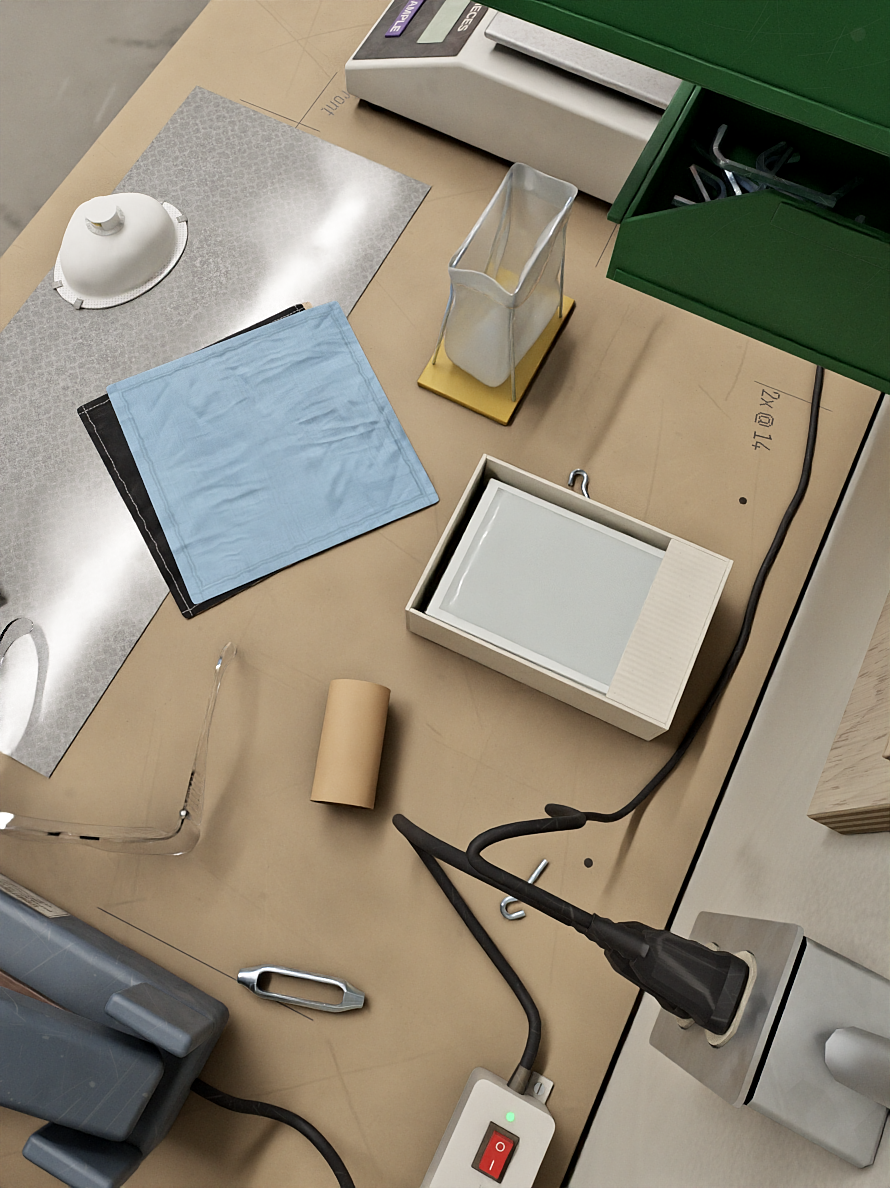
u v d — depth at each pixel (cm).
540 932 56.6
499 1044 54.6
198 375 68.5
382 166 75.5
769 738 56.8
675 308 71.7
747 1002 29.4
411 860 57.9
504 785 59.5
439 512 65.7
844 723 40.4
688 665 57.2
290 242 72.9
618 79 65.5
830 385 69.7
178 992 50.7
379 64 72.1
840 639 52.7
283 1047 54.3
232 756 59.8
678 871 57.9
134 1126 44.4
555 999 55.4
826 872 39.5
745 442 67.9
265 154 75.7
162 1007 46.3
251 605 63.2
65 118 190.7
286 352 69.2
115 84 193.9
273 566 63.8
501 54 68.3
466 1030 54.8
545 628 59.1
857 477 66.5
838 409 69.0
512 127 71.0
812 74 24.5
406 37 72.3
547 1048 54.5
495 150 74.0
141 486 65.5
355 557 64.4
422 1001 55.2
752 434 68.2
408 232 73.6
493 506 61.9
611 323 71.1
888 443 62.9
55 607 62.7
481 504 62.0
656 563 60.7
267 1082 53.7
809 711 51.9
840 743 39.7
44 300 70.7
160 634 62.4
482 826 58.6
